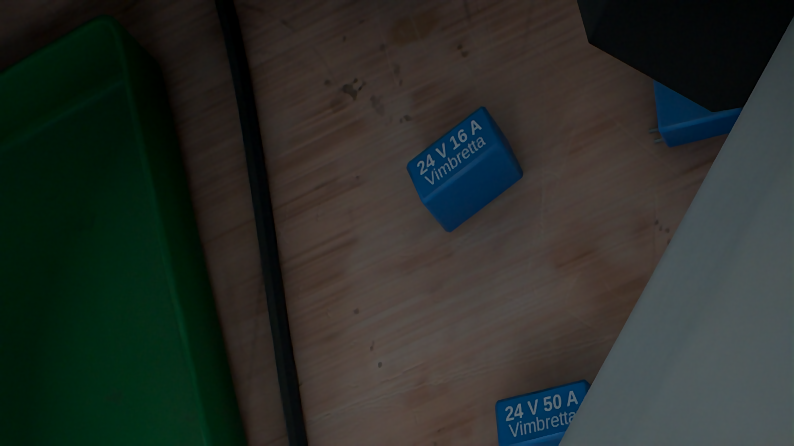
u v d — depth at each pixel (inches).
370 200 25.80
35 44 27.62
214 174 26.47
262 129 26.41
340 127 26.11
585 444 2.15
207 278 25.97
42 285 26.67
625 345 2.15
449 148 24.36
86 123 26.97
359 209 25.81
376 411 25.22
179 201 25.84
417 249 25.49
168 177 25.71
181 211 25.80
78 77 26.61
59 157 26.98
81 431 26.10
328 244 25.84
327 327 25.62
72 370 26.31
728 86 3.50
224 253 26.21
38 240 26.82
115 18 27.35
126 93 25.49
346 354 25.48
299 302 25.79
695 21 3.42
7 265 26.88
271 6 26.73
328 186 25.99
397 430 25.10
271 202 26.17
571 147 25.21
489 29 25.82
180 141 26.70
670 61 3.46
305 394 25.52
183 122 26.75
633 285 24.65
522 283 25.03
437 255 25.41
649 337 2.08
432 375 25.12
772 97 1.99
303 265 25.87
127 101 26.87
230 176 26.40
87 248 26.60
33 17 27.71
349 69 26.24
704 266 1.99
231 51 26.46
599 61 25.33
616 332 24.59
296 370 25.62
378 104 26.03
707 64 3.47
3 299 26.79
